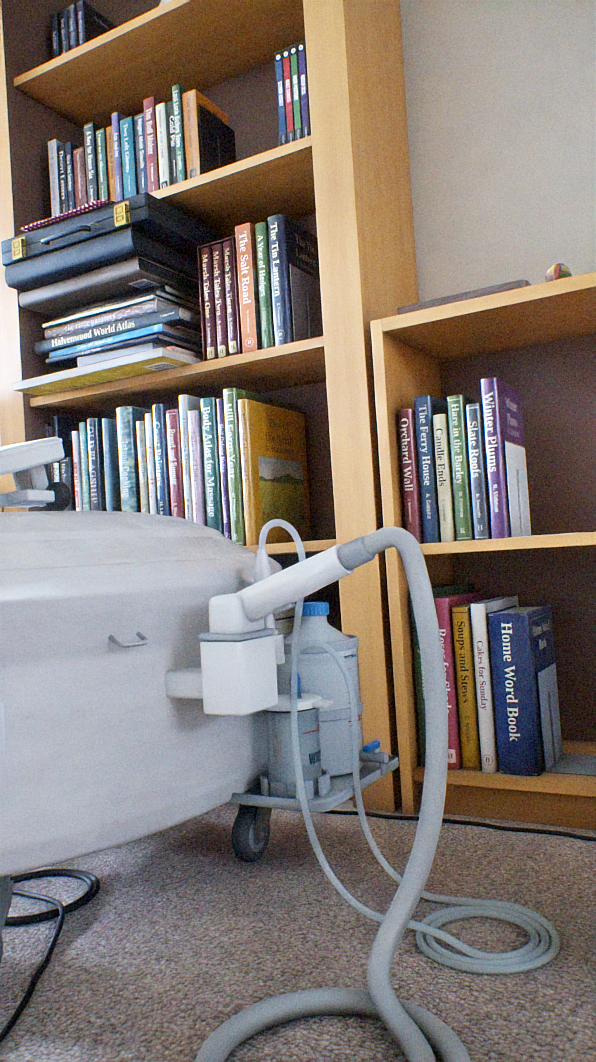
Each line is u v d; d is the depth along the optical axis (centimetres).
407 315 130.2
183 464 156.6
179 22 161.2
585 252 145.5
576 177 146.4
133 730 88.4
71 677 84.3
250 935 91.1
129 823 87.5
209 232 167.3
